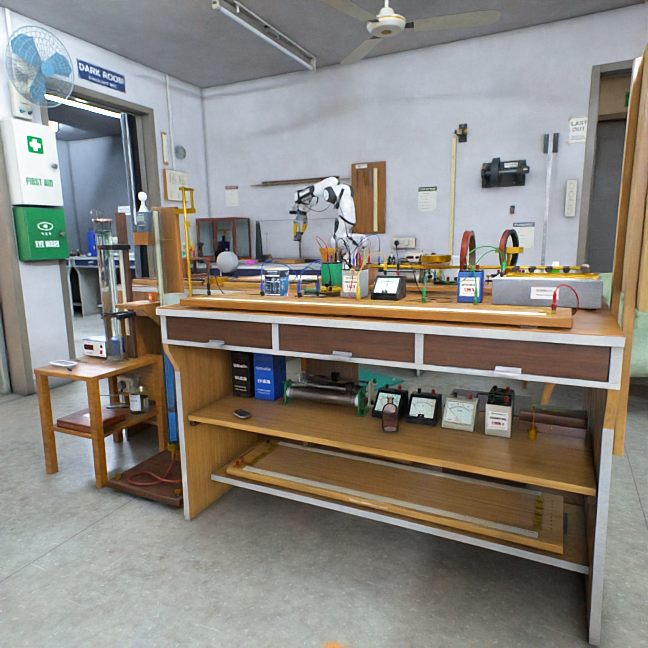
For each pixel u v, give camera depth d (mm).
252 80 4443
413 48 3781
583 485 1231
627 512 1831
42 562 1609
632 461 2230
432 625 1316
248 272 4042
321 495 1721
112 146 6794
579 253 3536
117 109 3948
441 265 1844
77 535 1746
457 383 3411
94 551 1655
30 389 3341
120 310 2463
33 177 3159
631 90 1321
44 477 2177
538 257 3658
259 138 4507
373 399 1857
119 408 2393
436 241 3961
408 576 1501
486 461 1363
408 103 3885
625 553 1602
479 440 1501
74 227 7303
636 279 1092
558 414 1537
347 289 1777
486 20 2692
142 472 2071
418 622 1326
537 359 1155
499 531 1466
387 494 1680
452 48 3686
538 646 1250
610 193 4901
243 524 1784
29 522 1836
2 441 2581
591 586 1253
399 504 1612
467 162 3765
